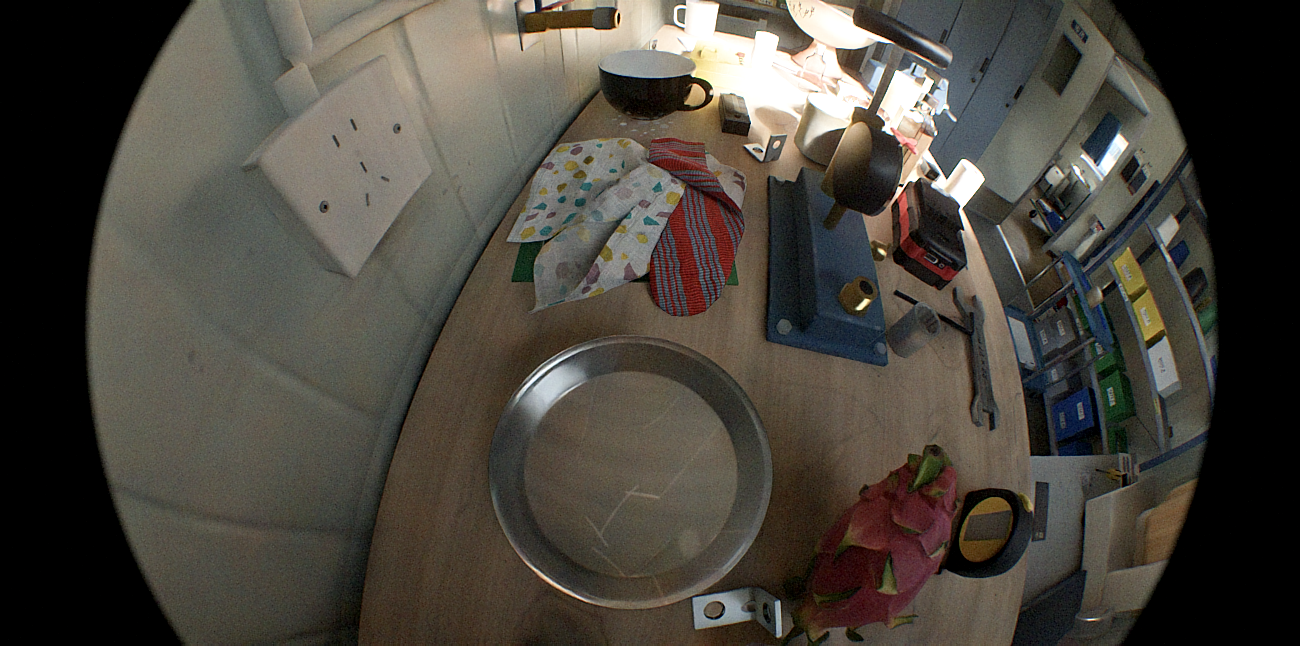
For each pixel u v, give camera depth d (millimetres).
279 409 107
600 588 143
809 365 239
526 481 183
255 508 78
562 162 315
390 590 143
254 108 54
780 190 320
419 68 147
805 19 464
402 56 128
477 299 253
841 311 215
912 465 134
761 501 159
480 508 182
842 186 211
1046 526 223
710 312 256
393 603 138
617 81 317
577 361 199
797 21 495
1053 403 967
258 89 51
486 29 187
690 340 245
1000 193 1566
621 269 245
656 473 190
